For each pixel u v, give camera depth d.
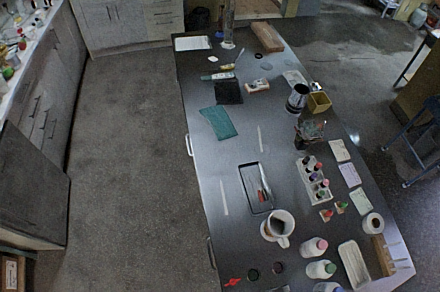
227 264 0.677
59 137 1.682
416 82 1.832
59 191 1.452
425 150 1.589
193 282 1.279
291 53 1.397
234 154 0.945
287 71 1.257
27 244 1.148
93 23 2.303
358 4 4.068
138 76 2.480
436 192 1.580
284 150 0.957
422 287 1.084
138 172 1.772
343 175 0.876
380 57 2.871
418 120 1.863
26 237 0.997
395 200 1.581
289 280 0.636
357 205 0.790
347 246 0.691
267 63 1.325
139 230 1.486
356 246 0.679
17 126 1.156
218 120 1.051
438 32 1.816
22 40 1.301
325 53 2.837
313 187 0.842
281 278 0.642
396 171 1.754
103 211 1.555
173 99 2.269
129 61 2.649
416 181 1.673
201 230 1.503
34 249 1.301
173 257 1.379
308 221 0.764
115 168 1.785
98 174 1.744
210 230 0.751
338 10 3.756
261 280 0.641
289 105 1.036
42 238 1.122
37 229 1.078
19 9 1.752
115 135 1.988
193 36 1.487
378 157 1.855
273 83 1.217
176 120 2.106
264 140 0.989
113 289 1.214
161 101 2.251
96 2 2.131
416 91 1.848
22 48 1.319
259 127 1.033
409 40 3.311
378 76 2.592
